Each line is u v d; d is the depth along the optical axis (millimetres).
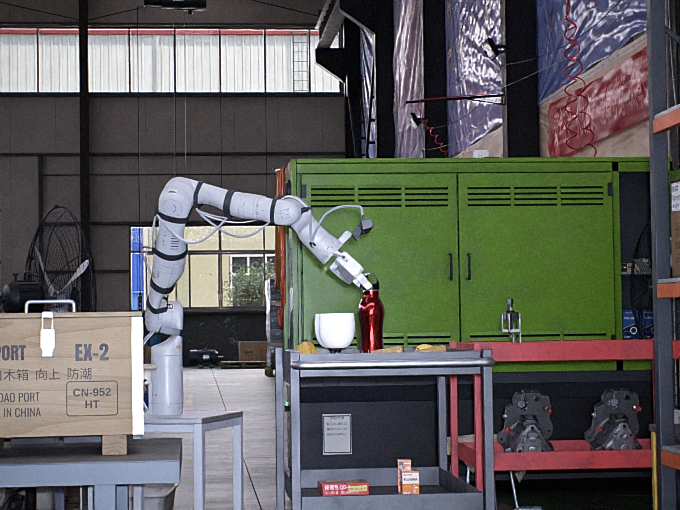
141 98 34655
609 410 5053
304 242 4284
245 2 34964
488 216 8282
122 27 34745
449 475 4203
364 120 33767
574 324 8299
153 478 3684
